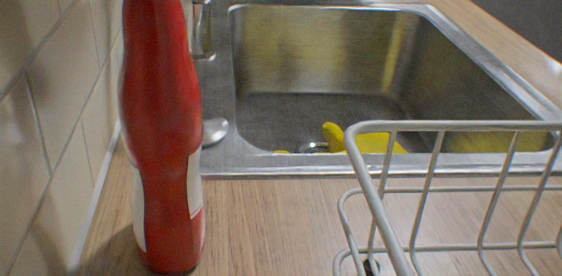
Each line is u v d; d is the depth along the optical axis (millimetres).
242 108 870
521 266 358
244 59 882
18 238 243
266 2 849
